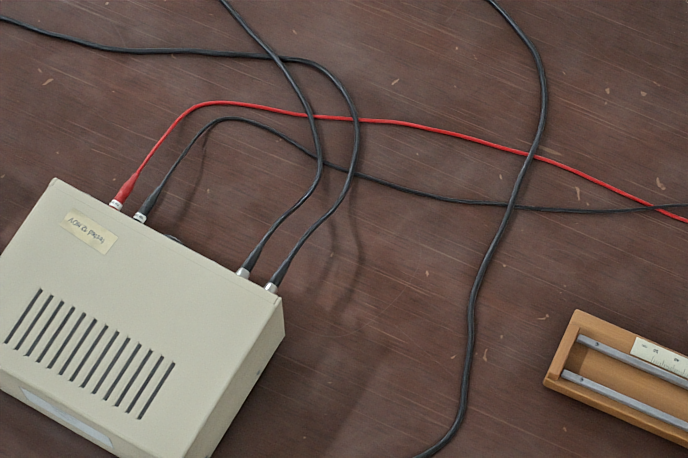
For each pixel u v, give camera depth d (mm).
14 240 1359
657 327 1435
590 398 1385
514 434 1395
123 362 1315
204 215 1477
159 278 1345
